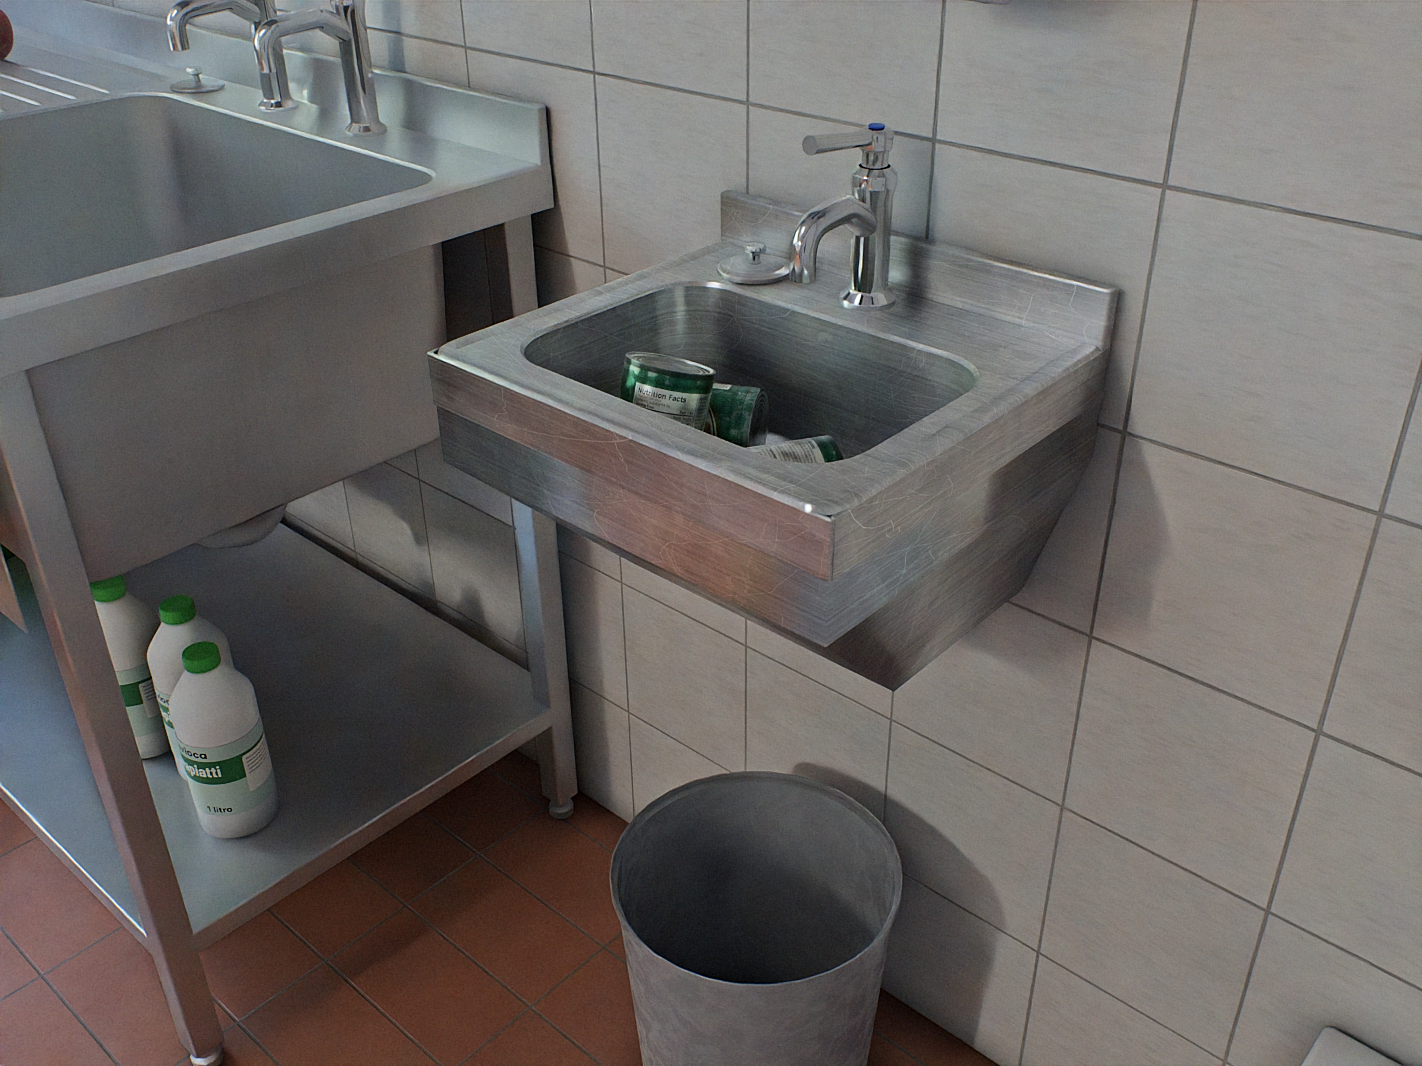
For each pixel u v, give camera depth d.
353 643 1.853
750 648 1.498
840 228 1.158
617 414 0.937
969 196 1.079
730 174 1.243
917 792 1.403
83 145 1.671
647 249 1.358
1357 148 0.869
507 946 1.641
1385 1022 1.119
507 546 1.759
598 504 0.968
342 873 1.749
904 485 0.865
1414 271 0.875
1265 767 1.101
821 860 1.457
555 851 1.781
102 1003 1.571
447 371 1.030
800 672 1.455
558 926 1.668
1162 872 1.220
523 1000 1.570
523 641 1.826
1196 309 0.986
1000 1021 1.457
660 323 1.171
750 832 1.470
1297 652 1.040
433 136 1.494
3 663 1.818
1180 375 1.016
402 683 1.774
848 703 1.422
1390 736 1.015
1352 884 1.089
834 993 1.235
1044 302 1.050
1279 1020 1.195
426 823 1.829
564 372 1.101
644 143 1.302
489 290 1.566
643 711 1.694
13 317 1.039
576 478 0.974
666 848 1.431
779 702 1.500
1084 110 0.985
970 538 0.971
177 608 1.511
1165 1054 1.308
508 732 1.684
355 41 1.451
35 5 2.032
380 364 1.374
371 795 1.585
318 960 1.624
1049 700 1.231
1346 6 0.841
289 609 1.927
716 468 0.866
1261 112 0.901
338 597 1.953
